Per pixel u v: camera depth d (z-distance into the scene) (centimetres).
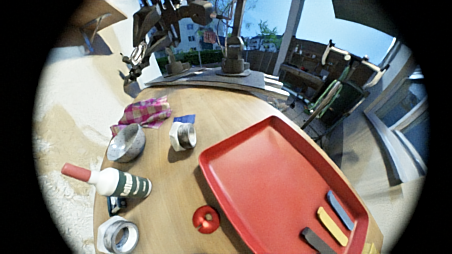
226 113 22.0
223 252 5.1
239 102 26.0
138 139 11.2
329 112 128.0
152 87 41.8
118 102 21.3
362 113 50.4
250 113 22.4
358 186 19.0
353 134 53.7
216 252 5.1
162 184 10.2
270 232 6.5
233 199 9.7
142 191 7.4
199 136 16.9
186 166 12.7
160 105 20.2
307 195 9.2
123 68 23.6
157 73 91.0
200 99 26.9
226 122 19.8
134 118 15.7
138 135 11.2
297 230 6.1
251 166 13.0
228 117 21.0
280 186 10.7
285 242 5.3
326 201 7.7
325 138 113.8
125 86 24.0
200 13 7.8
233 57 32.6
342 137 75.2
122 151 11.1
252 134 16.9
